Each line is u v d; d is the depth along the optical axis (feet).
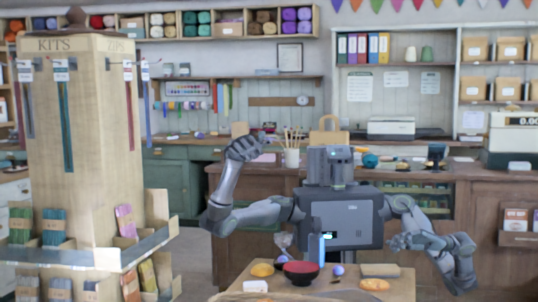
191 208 15.744
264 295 4.543
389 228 9.701
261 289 5.456
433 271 9.689
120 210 4.976
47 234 4.946
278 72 16.355
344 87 15.987
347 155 7.489
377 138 14.699
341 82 15.981
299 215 7.581
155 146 15.577
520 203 9.096
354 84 15.903
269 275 5.992
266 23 15.508
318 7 15.667
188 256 13.334
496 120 9.509
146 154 15.687
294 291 5.533
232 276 10.571
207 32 15.934
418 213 7.649
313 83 16.191
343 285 5.679
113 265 4.650
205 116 17.145
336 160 7.483
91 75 4.637
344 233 7.693
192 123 17.286
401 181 9.504
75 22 4.909
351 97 15.990
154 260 5.650
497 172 9.308
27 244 4.828
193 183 15.784
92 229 4.633
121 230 5.010
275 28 15.447
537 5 14.509
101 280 4.988
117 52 4.952
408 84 15.565
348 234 7.702
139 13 16.596
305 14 15.226
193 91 17.062
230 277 10.585
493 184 9.164
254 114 16.773
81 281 5.039
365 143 14.731
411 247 6.212
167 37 16.694
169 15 16.092
